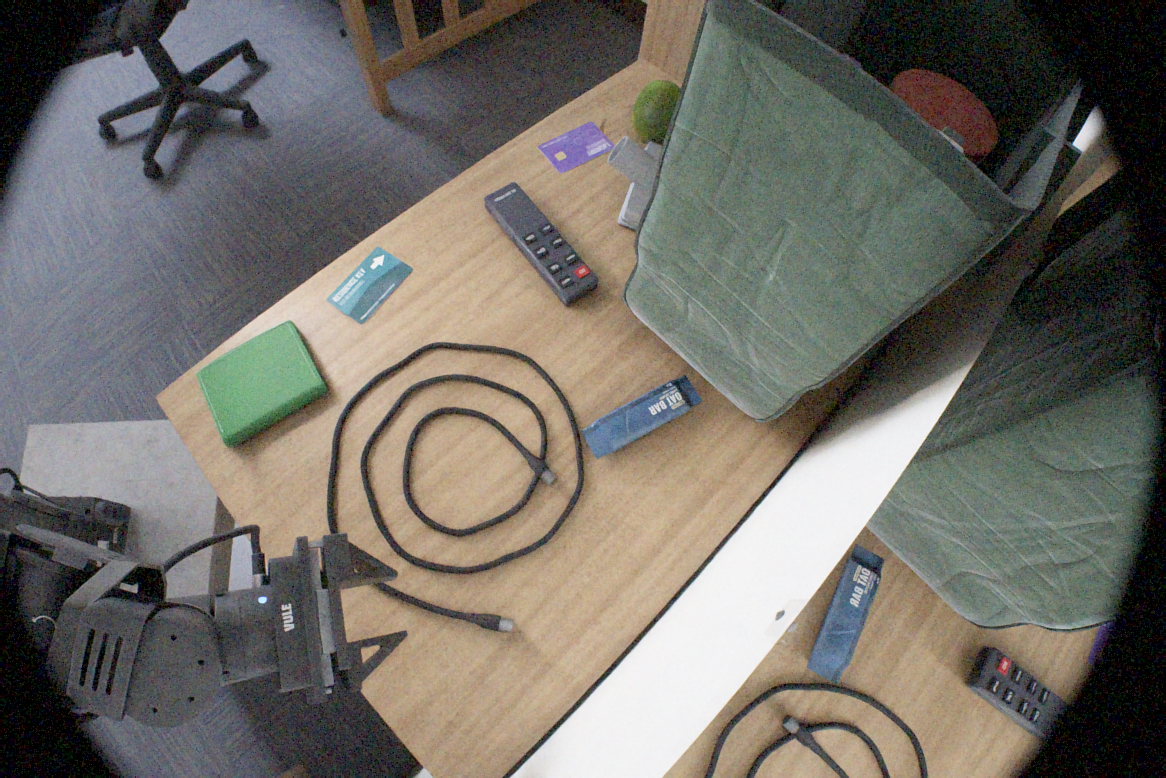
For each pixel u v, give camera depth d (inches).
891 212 9.82
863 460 13.27
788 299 13.67
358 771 39.52
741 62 10.09
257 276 55.98
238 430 18.80
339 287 21.95
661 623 17.31
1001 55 14.88
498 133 65.06
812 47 8.83
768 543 14.62
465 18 63.74
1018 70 14.78
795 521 14.14
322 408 19.99
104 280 55.07
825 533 11.49
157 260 56.29
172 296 54.65
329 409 19.99
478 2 75.40
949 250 9.32
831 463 15.70
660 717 10.60
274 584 12.45
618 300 22.37
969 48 15.61
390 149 63.40
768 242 12.97
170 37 71.65
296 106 65.82
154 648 9.06
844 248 11.24
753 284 14.42
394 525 18.53
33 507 17.60
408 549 18.26
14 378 50.06
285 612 12.26
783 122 10.42
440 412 19.95
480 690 16.71
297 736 40.17
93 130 64.01
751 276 14.28
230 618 11.70
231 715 40.32
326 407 20.02
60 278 54.97
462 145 64.06
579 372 21.05
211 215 58.83
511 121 65.93
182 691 9.13
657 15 31.10
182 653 9.31
